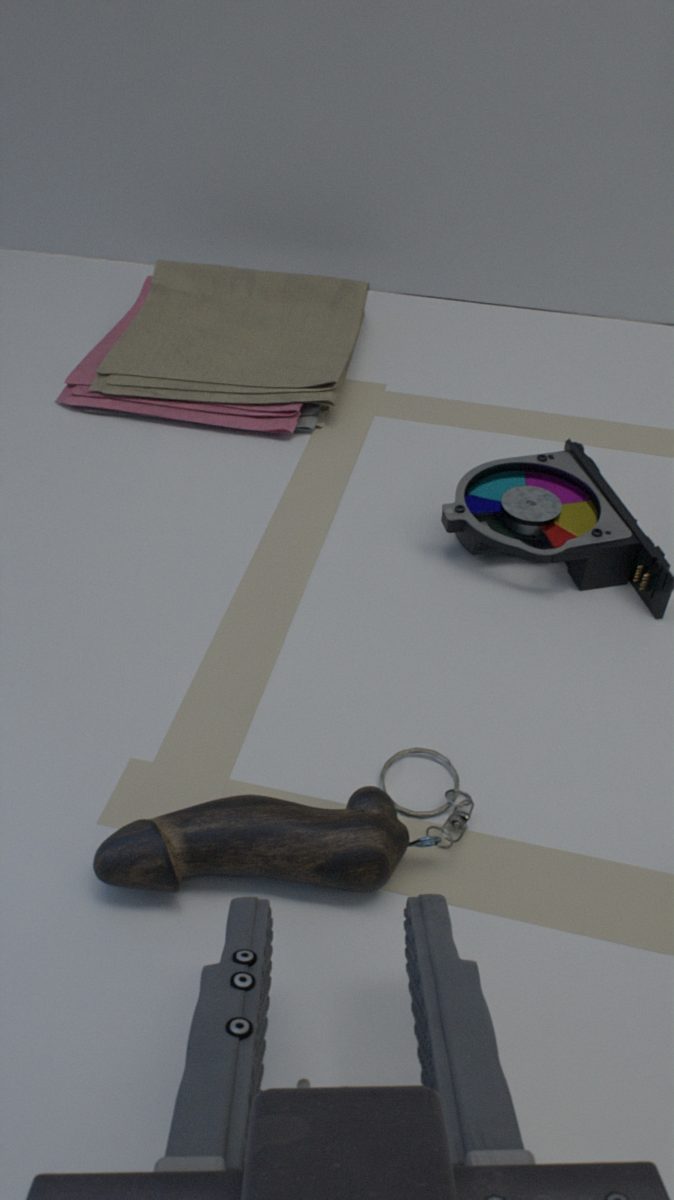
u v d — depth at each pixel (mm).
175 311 621
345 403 566
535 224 634
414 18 569
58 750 362
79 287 689
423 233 656
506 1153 174
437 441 536
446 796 344
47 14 618
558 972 298
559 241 637
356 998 290
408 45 580
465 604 430
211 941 304
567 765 361
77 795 346
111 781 351
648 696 389
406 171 631
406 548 461
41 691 385
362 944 304
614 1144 260
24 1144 257
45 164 688
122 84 637
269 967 253
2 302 668
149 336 593
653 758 364
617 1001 291
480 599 433
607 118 581
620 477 511
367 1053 278
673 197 602
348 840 304
